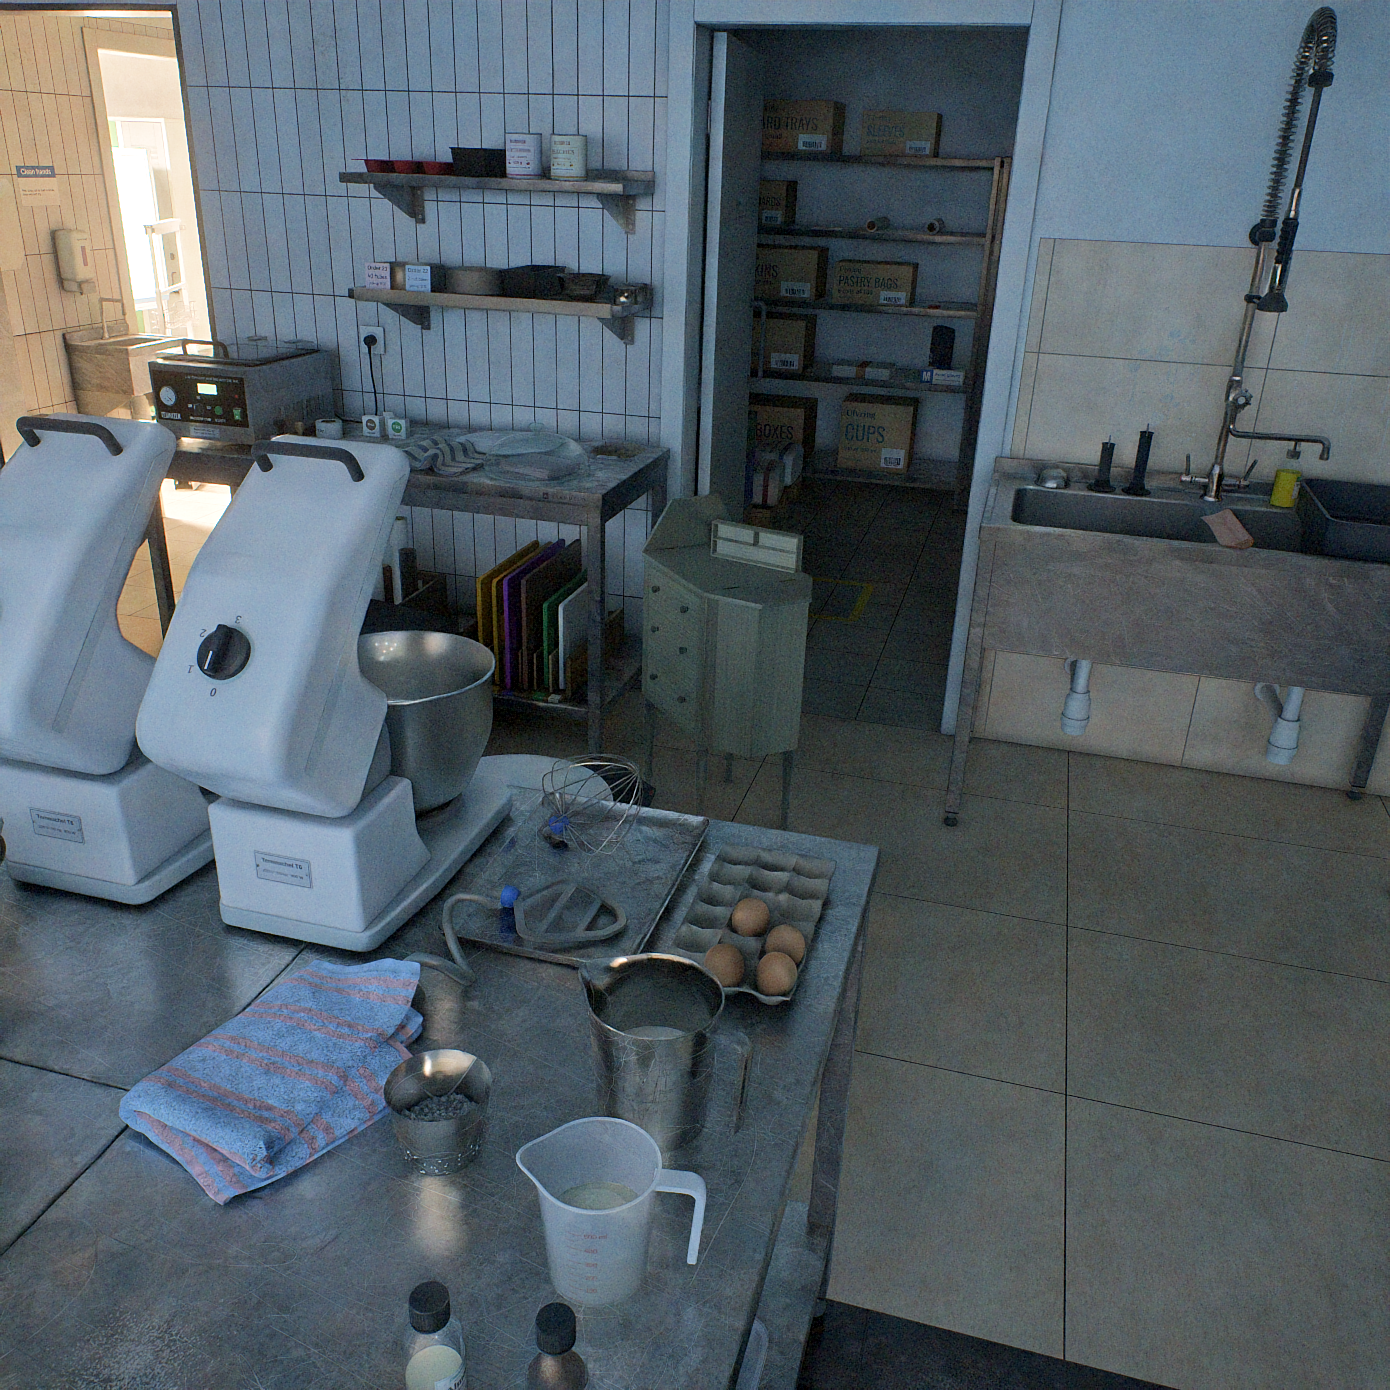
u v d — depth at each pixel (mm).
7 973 1337
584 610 3766
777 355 6526
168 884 1481
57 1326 942
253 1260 1004
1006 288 3427
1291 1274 2067
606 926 1449
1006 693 3894
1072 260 3365
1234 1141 2348
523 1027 1282
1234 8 3050
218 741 1182
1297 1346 1939
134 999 1304
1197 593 3013
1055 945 2923
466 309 3897
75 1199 1056
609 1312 970
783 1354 1672
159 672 1216
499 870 1548
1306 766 3721
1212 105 3141
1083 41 3164
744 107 3975
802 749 3855
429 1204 1063
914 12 3231
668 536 3257
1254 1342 1944
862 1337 1929
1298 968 2870
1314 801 3645
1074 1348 1923
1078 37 3164
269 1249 1015
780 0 3307
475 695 1520
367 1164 1103
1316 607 2949
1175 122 3177
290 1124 1104
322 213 3906
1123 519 3456
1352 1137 2368
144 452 1372
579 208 3678
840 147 6301
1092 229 3325
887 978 2783
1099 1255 2090
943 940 2927
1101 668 3779
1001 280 3423
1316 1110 2433
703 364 3915
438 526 4224
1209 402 3408
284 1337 940
